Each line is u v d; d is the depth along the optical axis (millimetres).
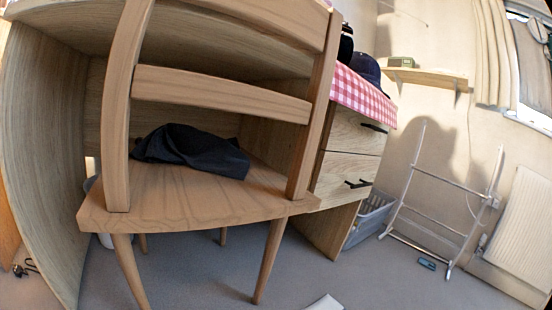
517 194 368
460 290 458
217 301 471
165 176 314
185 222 221
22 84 103
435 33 832
